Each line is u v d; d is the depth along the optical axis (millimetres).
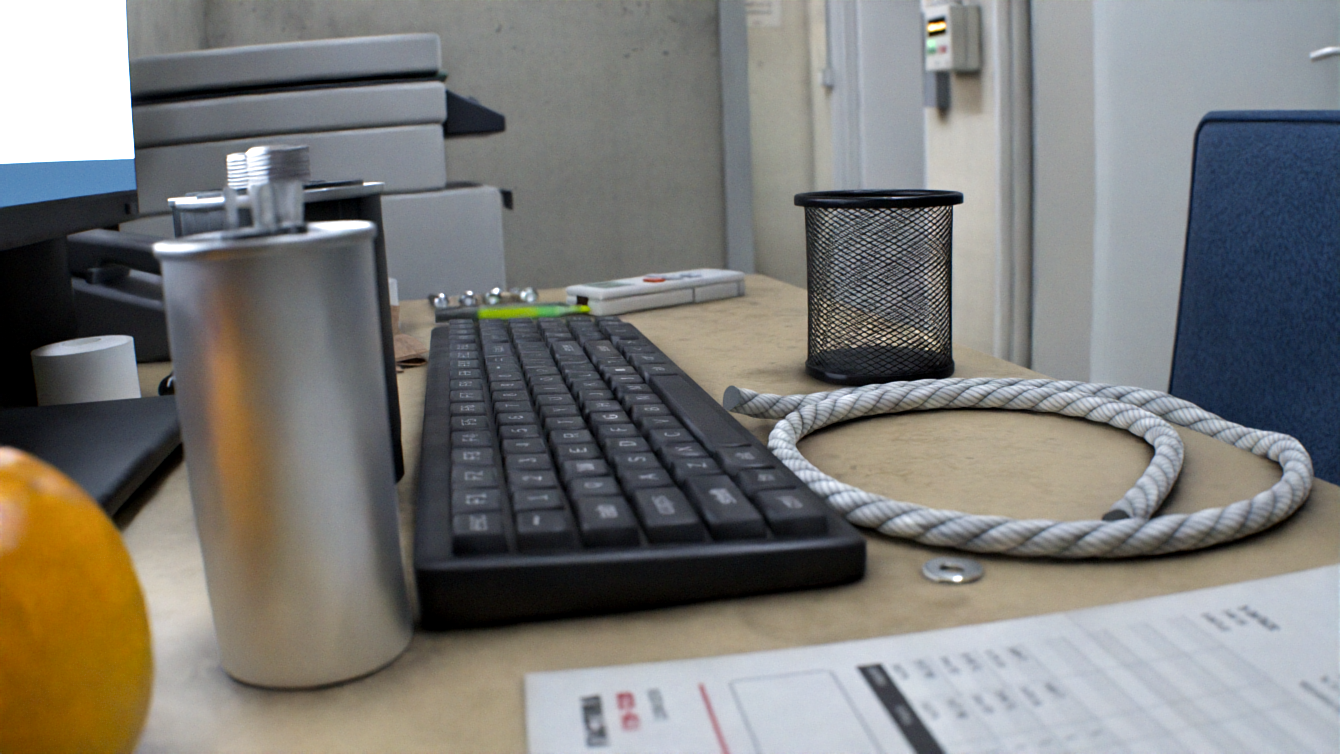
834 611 306
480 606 302
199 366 251
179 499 428
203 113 1045
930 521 346
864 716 246
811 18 4889
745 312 846
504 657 285
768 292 952
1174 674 252
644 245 2129
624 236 2116
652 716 251
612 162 2080
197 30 1756
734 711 251
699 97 2092
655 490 350
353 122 1085
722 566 314
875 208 550
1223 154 842
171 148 1045
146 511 413
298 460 256
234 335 247
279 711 256
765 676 268
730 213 2141
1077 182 3457
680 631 298
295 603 263
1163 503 376
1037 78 3356
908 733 237
